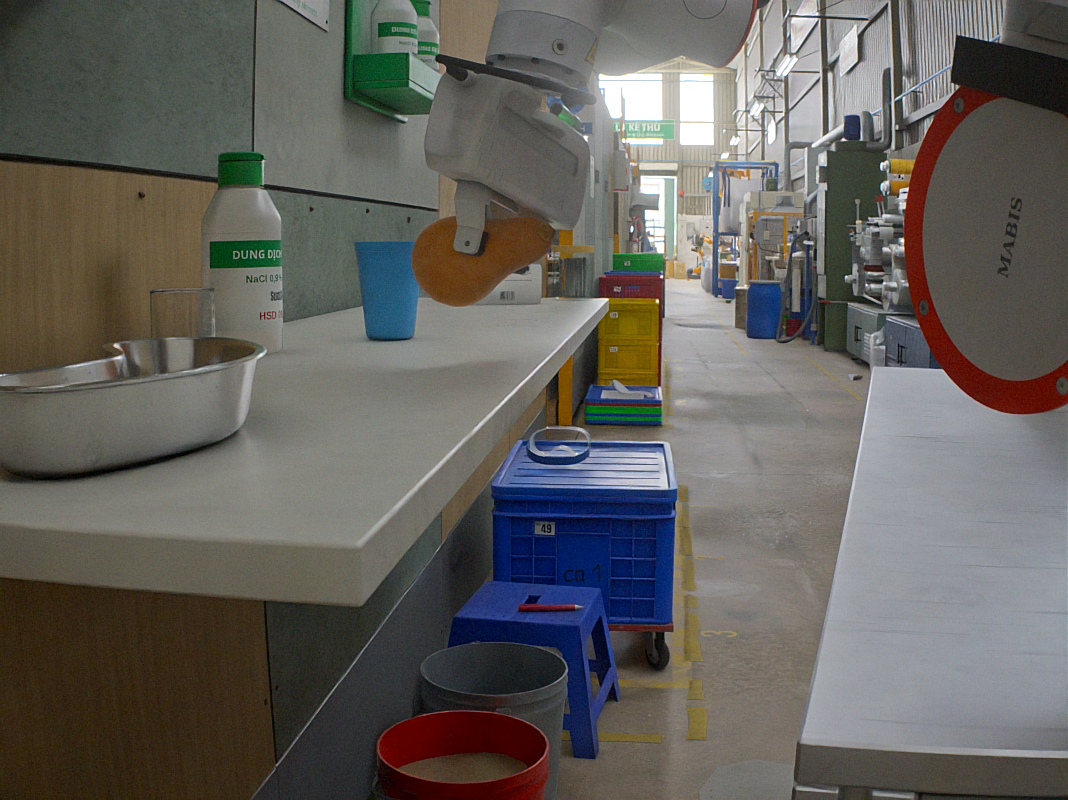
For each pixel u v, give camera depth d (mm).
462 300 816
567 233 5882
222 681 1207
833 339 10513
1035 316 333
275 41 1333
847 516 605
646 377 6788
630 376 6798
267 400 696
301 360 940
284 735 1415
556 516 2513
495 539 2543
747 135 29174
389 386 765
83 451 450
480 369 869
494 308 1700
